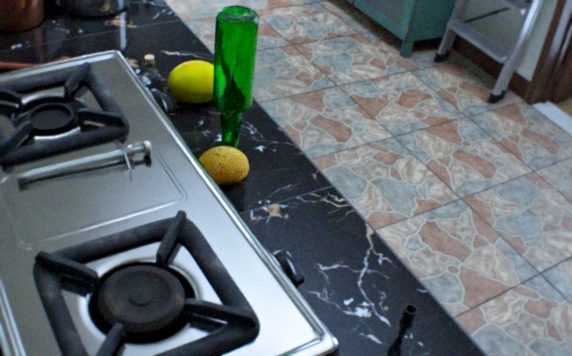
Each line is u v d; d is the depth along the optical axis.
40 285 0.591
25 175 0.713
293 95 2.595
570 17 2.498
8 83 0.888
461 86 2.807
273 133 1.025
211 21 3.074
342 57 2.902
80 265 0.603
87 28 1.261
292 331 0.594
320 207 0.893
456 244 1.979
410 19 2.827
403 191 2.167
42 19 1.266
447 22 2.825
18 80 0.897
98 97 0.868
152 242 0.668
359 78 2.761
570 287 1.865
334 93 2.638
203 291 0.622
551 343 1.682
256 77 2.679
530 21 2.504
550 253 1.982
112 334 0.543
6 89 0.836
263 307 0.614
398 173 2.245
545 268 1.925
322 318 0.736
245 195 0.898
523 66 2.728
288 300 0.624
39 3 1.230
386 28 2.989
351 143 2.363
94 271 0.603
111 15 1.317
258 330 0.585
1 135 0.775
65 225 0.673
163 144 0.807
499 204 2.161
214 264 0.638
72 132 0.808
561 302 1.811
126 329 0.572
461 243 1.985
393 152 2.344
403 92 2.705
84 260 0.637
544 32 2.573
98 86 0.883
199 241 0.662
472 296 1.807
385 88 2.716
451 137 2.466
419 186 2.198
